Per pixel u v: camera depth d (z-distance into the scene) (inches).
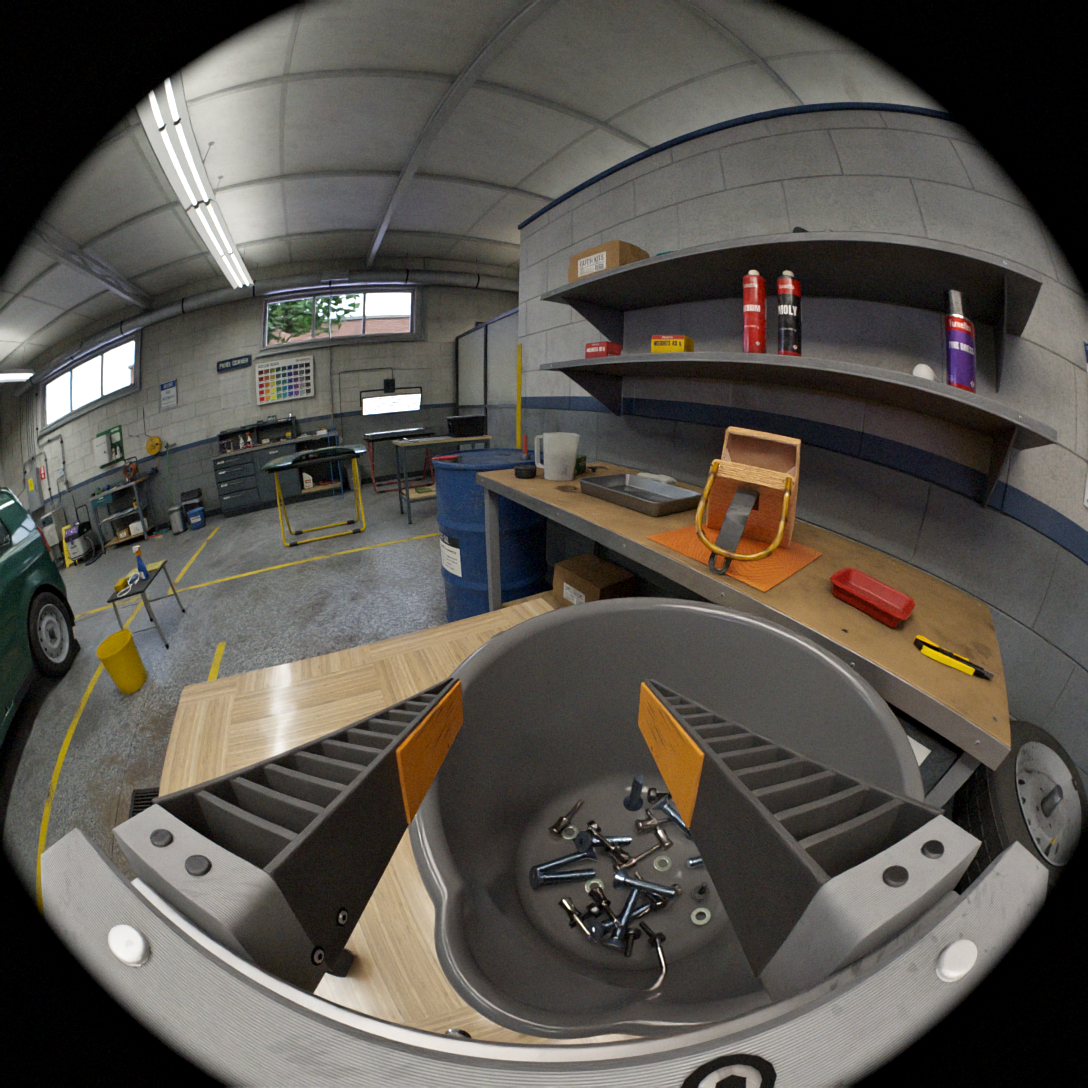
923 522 22.52
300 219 91.66
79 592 71.58
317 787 2.15
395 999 5.67
